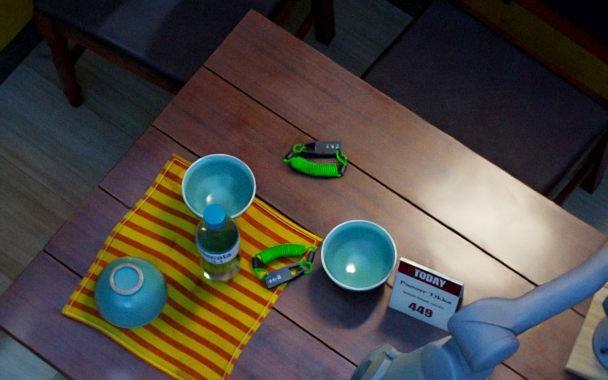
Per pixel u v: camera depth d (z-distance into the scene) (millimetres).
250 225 2555
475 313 1924
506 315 1932
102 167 3432
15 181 3420
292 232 2550
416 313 2480
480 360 1914
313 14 3377
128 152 2609
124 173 2594
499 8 3311
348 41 3550
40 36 3536
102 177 3422
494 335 1915
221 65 2672
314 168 2575
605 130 3038
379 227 2477
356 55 3536
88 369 2463
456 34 3032
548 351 2470
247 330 2485
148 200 2572
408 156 2603
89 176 3424
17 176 3425
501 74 2998
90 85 3510
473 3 3363
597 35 2867
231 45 2687
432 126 2624
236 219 2560
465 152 2605
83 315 2496
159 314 2497
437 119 2962
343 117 2632
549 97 2978
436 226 2553
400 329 2485
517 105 2972
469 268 2525
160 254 2537
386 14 3576
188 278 2520
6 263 3346
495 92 2983
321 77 2661
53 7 3062
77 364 2467
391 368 2091
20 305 2506
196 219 2560
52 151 3448
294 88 2654
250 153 2607
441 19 3045
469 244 2541
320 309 2499
